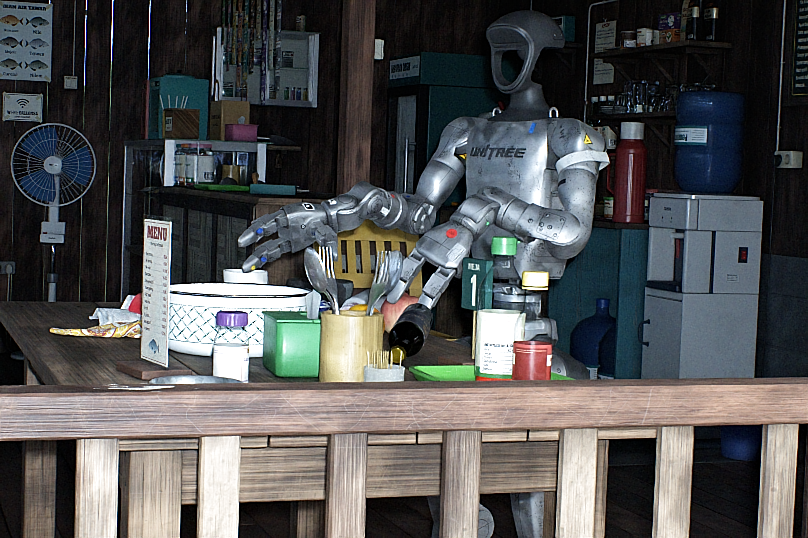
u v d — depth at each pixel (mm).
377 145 8593
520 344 1894
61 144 8034
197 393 1510
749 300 5920
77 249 8099
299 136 8443
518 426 1623
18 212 7987
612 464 5517
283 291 2447
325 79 8468
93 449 1501
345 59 5033
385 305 2612
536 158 2695
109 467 1507
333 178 8524
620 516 4677
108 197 8143
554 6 7866
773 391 1721
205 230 5837
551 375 2065
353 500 1592
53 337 2439
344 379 1920
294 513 3126
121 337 2474
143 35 8130
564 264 2786
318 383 1599
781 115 5881
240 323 1914
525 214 2593
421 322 2362
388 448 1840
